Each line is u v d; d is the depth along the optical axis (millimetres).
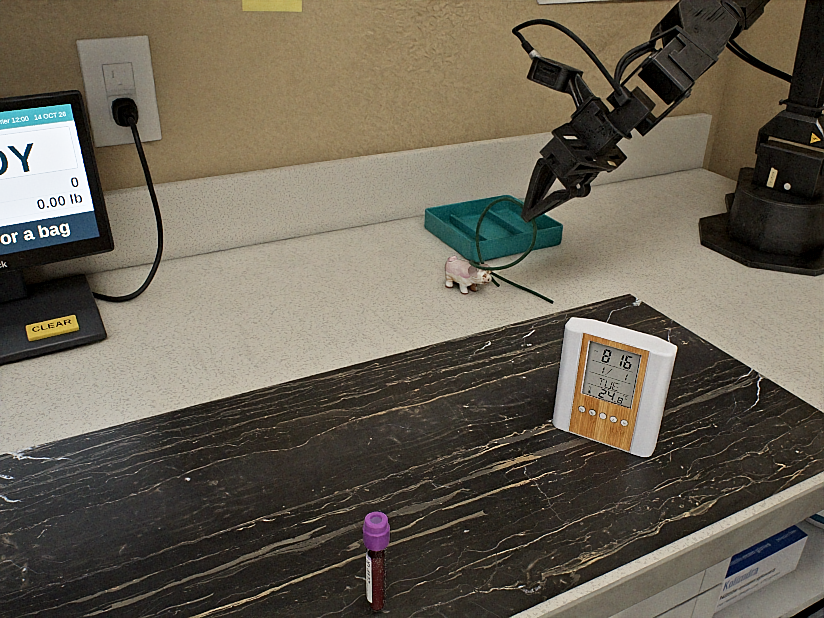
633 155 1287
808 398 728
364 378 742
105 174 913
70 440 646
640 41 1211
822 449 655
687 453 648
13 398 701
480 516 577
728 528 571
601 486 609
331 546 547
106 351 778
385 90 1039
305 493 595
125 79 871
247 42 924
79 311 805
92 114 871
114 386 723
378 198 1087
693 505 591
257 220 1013
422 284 931
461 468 626
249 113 964
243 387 726
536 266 984
